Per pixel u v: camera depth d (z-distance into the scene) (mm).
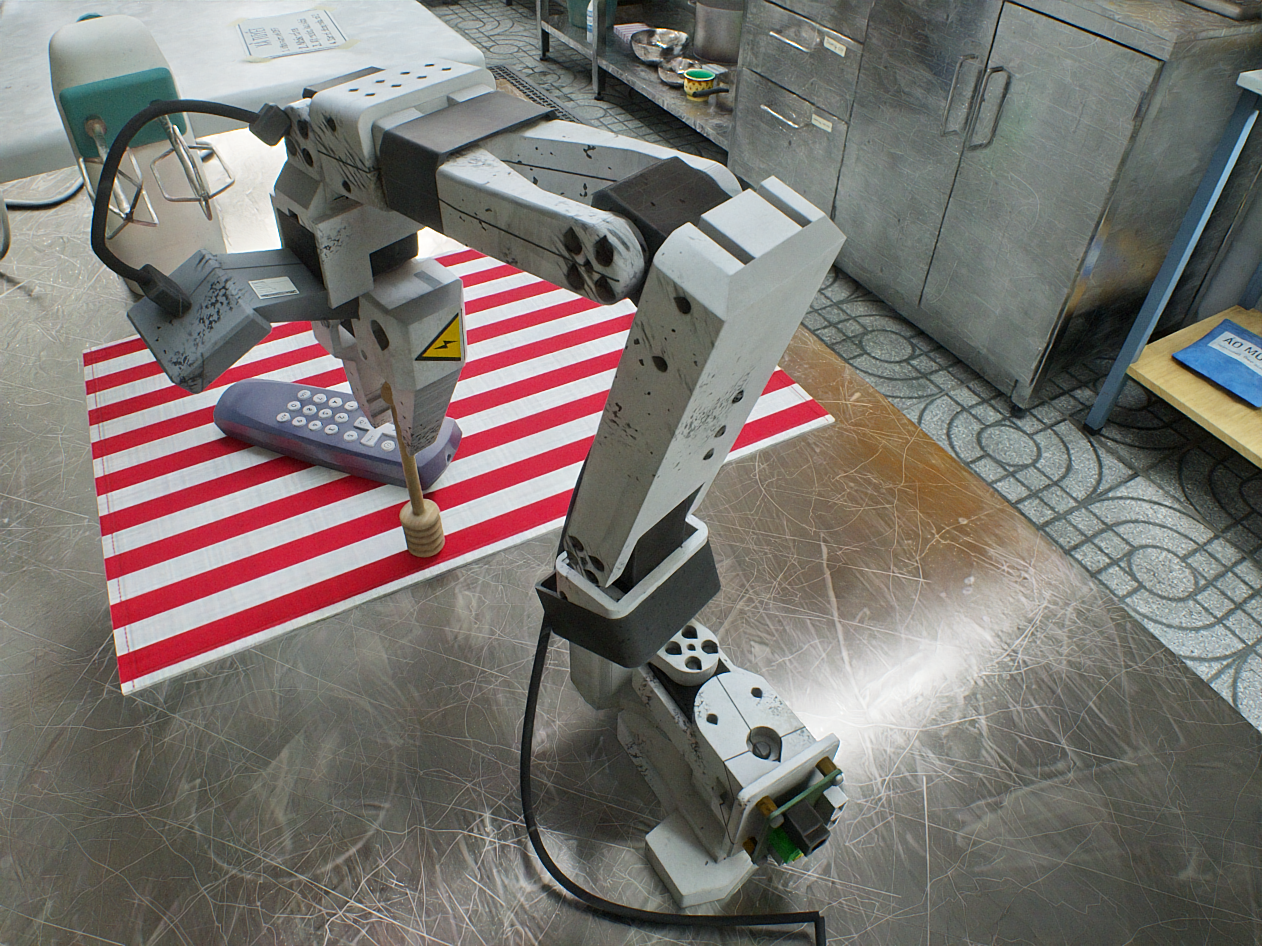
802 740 298
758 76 2234
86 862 325
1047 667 407
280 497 475
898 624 424
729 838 299
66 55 505
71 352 573
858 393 557
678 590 313
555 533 464
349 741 371
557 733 378
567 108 3068
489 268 655
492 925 317
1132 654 412
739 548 459
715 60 2976
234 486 480
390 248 318
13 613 413
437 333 328
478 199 224
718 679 315
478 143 251
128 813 342
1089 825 348
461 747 371
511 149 255
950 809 354
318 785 356
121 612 414
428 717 381
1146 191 1536
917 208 1894
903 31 1754
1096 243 1552
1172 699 393
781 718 304
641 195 209
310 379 552
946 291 1899
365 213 296
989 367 1925
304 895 322
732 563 451
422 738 374
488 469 495
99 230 236
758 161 2360
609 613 295
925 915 322
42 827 334
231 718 377
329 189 284
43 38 1094
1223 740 377
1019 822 350
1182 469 1757
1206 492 1708
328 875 328
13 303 617
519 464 499
